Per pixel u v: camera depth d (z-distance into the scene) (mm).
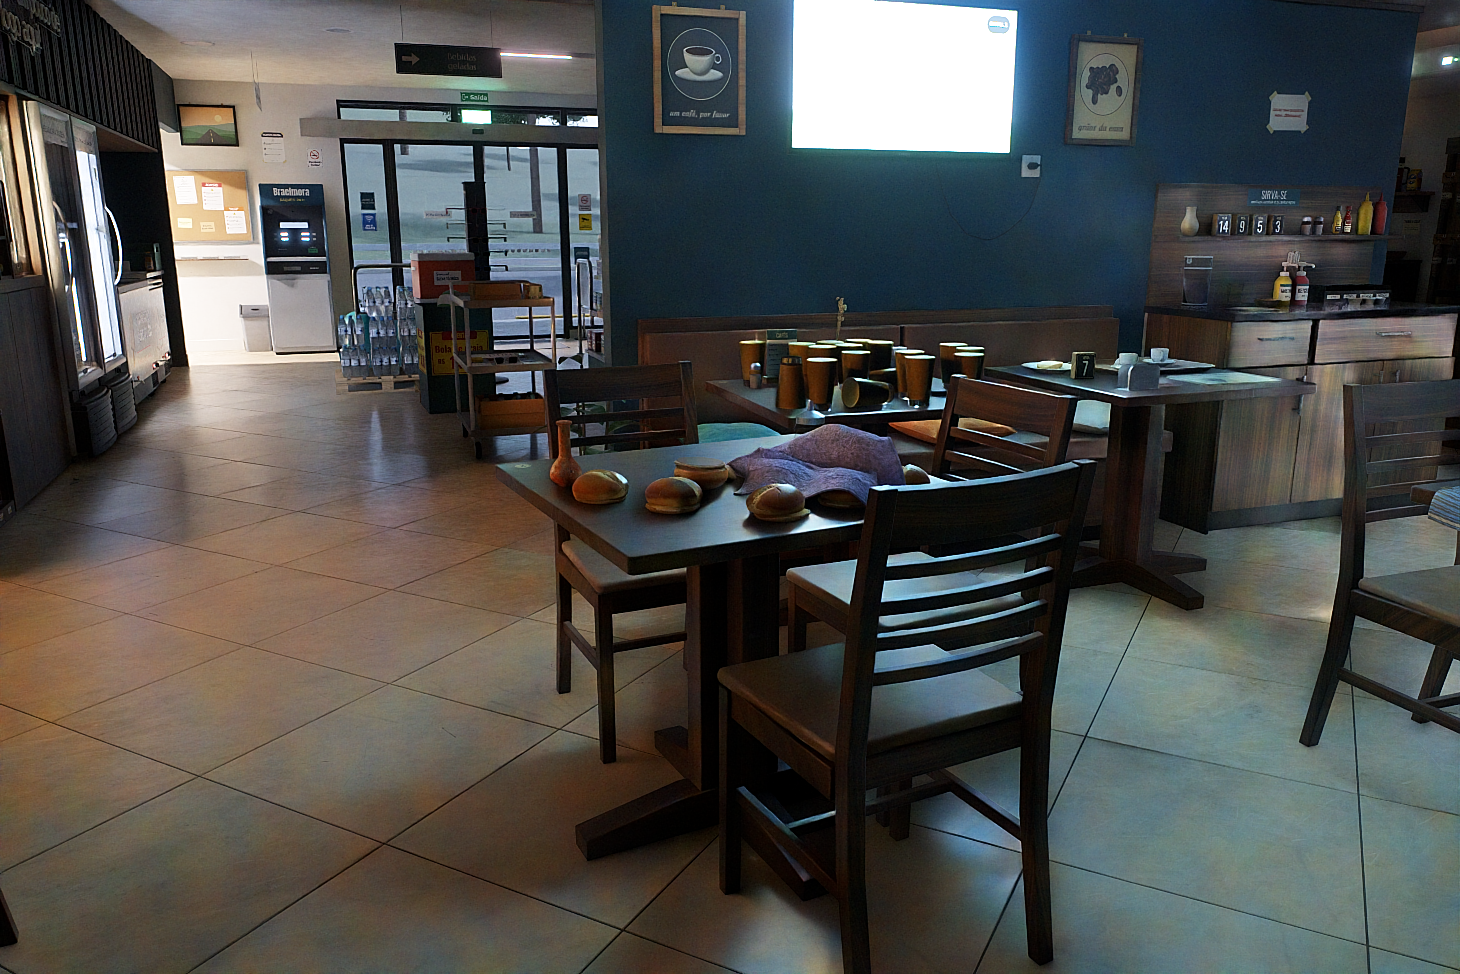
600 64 3771
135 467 5813
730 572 2175
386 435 6703
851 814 1647
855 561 2616
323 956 1894
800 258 4129
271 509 4930
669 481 1954
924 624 2226
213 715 2837
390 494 5206
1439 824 2305
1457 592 2384
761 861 2176
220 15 7602
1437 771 2529
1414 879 2111
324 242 11044
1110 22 4350
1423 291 8522
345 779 2504
